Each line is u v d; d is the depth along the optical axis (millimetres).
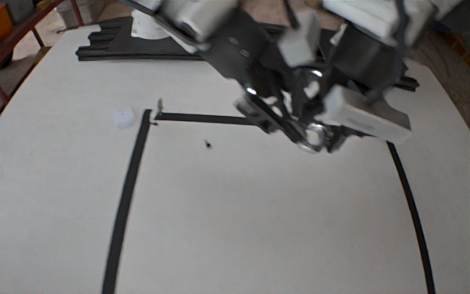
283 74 276
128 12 2729
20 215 399
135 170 476
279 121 245
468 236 419
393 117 183
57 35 2429
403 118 186
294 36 183
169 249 396
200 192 459
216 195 457
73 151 492
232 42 217
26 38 2443
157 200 444
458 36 2962
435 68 2648
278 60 233
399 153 546
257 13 2827
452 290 351
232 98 606
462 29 169
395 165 523
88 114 554
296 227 430
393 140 198
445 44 3390
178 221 425
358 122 190
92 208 425
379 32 135
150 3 203
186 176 476
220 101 598
